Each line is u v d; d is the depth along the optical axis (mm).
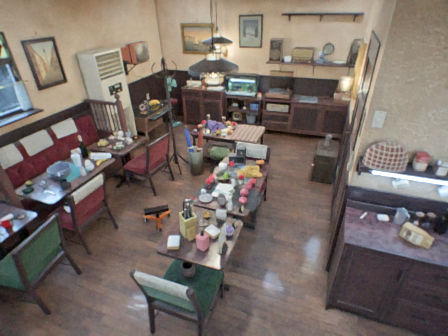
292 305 2548
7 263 2535
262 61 5418
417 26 1635
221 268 2138
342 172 3236
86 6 4156
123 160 4213
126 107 4988
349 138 3009
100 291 2729
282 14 4807
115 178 4454
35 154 3670
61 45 3893
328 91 5251
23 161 3537
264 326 2394
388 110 1912
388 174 1989
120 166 4661
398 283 2067
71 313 2545
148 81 5823
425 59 1698
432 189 2070
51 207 3532
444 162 1808
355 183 2267
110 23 4632
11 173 3415
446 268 1835
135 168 3940
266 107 5407
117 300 2642
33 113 3558
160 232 3395
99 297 2674
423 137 1917
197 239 2256
